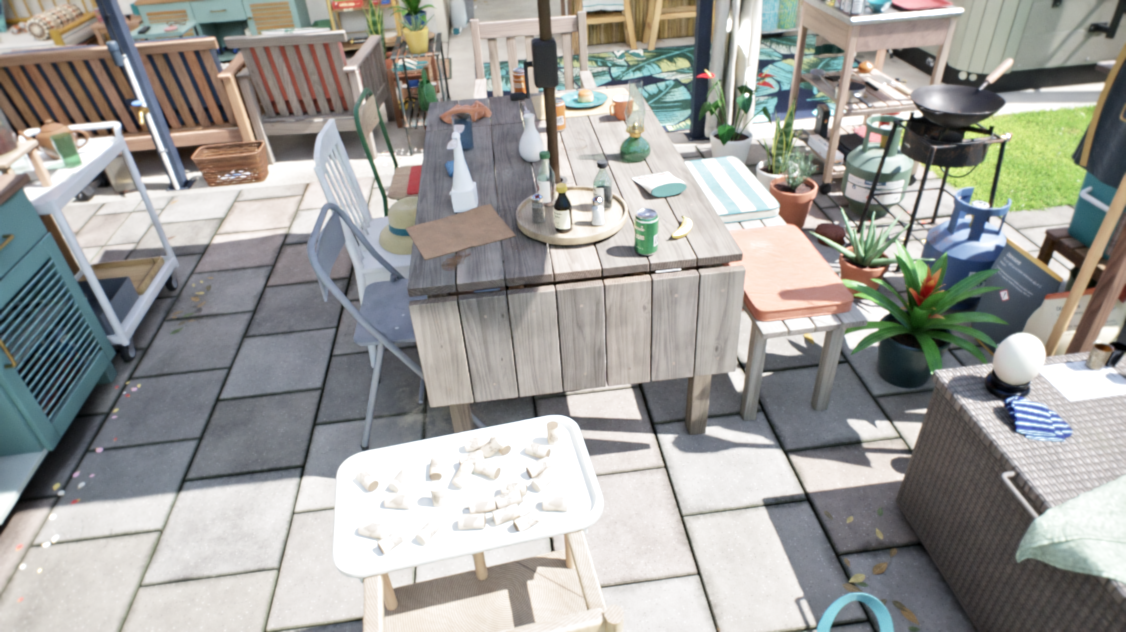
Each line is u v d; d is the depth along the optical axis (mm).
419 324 1899
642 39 6371
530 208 2153
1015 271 2502
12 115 4162
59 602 2000
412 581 1996
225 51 6464
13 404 2233
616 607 919
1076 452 1558
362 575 1128
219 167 4207
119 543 2156
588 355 2021
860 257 2913
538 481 1243
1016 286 2480
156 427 2572
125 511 2258
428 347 1943
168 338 3024
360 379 2731
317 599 1964
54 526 2223
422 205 2270
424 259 1988
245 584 2015
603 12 6277
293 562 2067
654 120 2772
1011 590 1610
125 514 2248
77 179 2620
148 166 4620
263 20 6119
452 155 2594
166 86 4168
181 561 2091
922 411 2430
